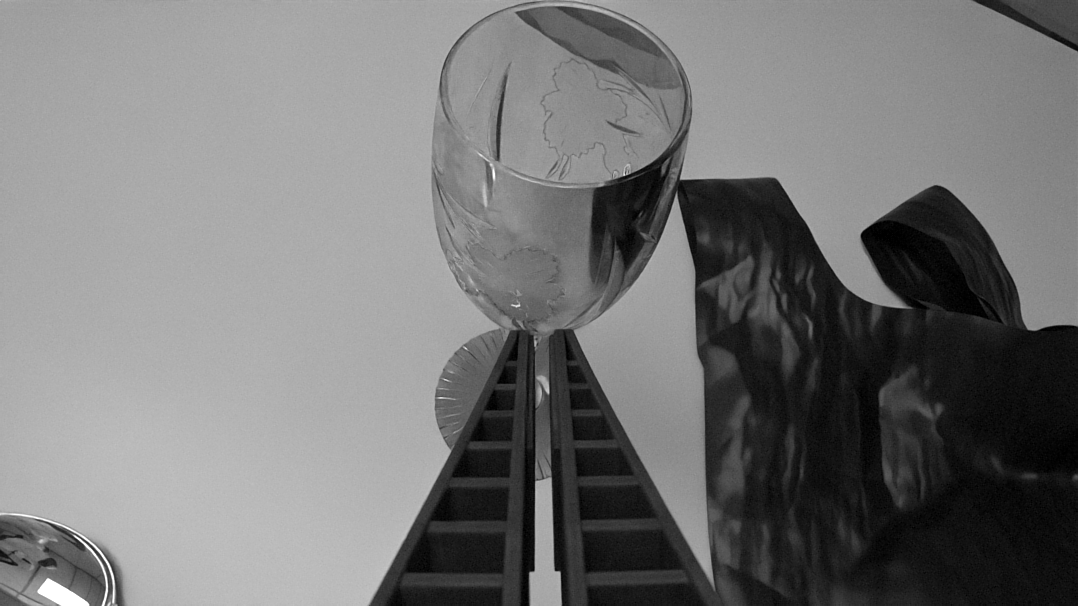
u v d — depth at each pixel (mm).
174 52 443
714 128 449
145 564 315
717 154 440
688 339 386
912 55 495
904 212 402
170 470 335
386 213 404
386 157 420
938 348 371
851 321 379
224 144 416
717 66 471
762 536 342
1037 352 339
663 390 373
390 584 86
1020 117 481
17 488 322
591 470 120
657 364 379
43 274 371
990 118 477
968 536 318
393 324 376
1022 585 288
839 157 448
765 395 362
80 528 318
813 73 477
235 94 432
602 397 135
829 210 430
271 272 383
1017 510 337
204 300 373
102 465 332
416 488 342
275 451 343
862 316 380
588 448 118
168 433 342
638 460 113
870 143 455
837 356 374
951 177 450
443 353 372
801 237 392
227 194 401
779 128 453
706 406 365
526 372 145
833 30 498
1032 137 474
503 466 119
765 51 482
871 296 407
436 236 400
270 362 362
